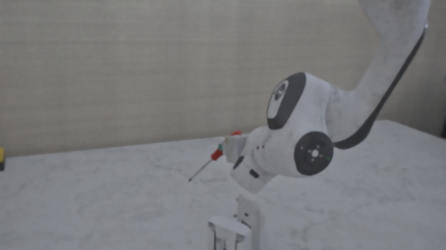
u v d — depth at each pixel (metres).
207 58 1.537
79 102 1.386
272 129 0.679
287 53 1.681
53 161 1.294
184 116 1.567
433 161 1.426
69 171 1.224
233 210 1.031
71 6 1.290
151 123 1.518
